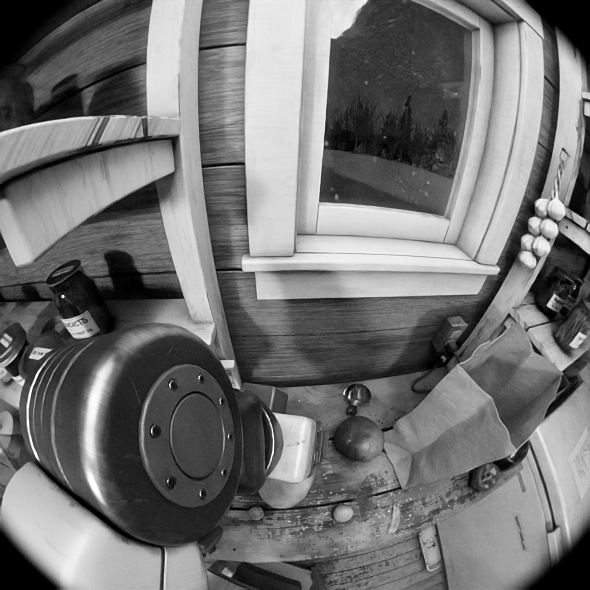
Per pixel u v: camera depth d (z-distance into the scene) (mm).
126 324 318
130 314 337
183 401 53
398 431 395
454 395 263
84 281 243
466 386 244
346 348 563
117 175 104
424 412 323
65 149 51
